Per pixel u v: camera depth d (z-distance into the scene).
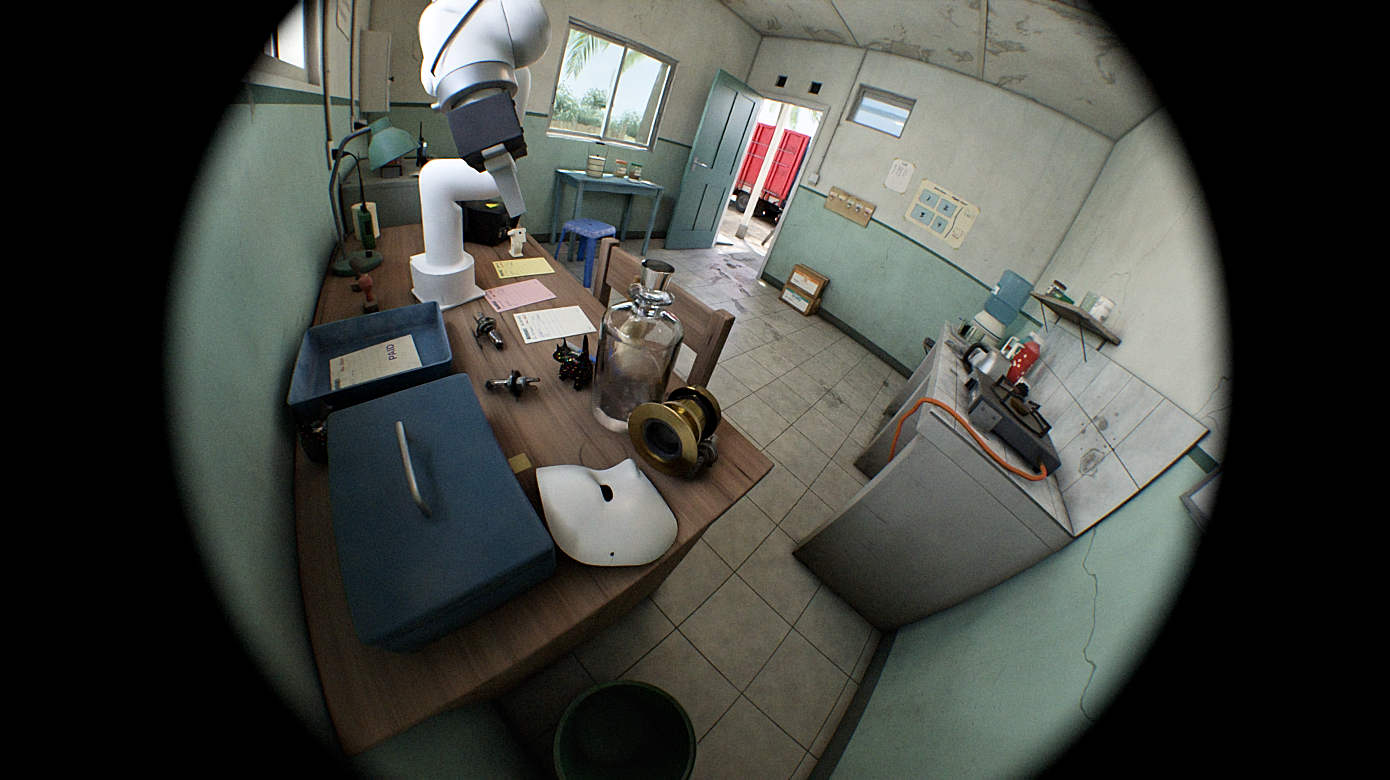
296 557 0.173
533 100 1.871
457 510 0.223
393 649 0.143
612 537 0.301
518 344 0.536
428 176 0.403
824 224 3.019
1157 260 0.514
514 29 0.174
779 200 6.948
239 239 0.173
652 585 0.714
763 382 2.039
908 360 2.800
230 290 0.159
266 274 0.238
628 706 0.605
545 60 1.706
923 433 0.718
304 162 0.358
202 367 0.113
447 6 0.137
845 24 1.805
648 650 0.754
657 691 0.486
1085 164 1.257
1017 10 0.756
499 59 0.185
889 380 2.683
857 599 0.970
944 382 0.881
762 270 3.669
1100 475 0.472
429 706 0.141
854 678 0.770
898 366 2.886
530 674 0.497
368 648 0.150
